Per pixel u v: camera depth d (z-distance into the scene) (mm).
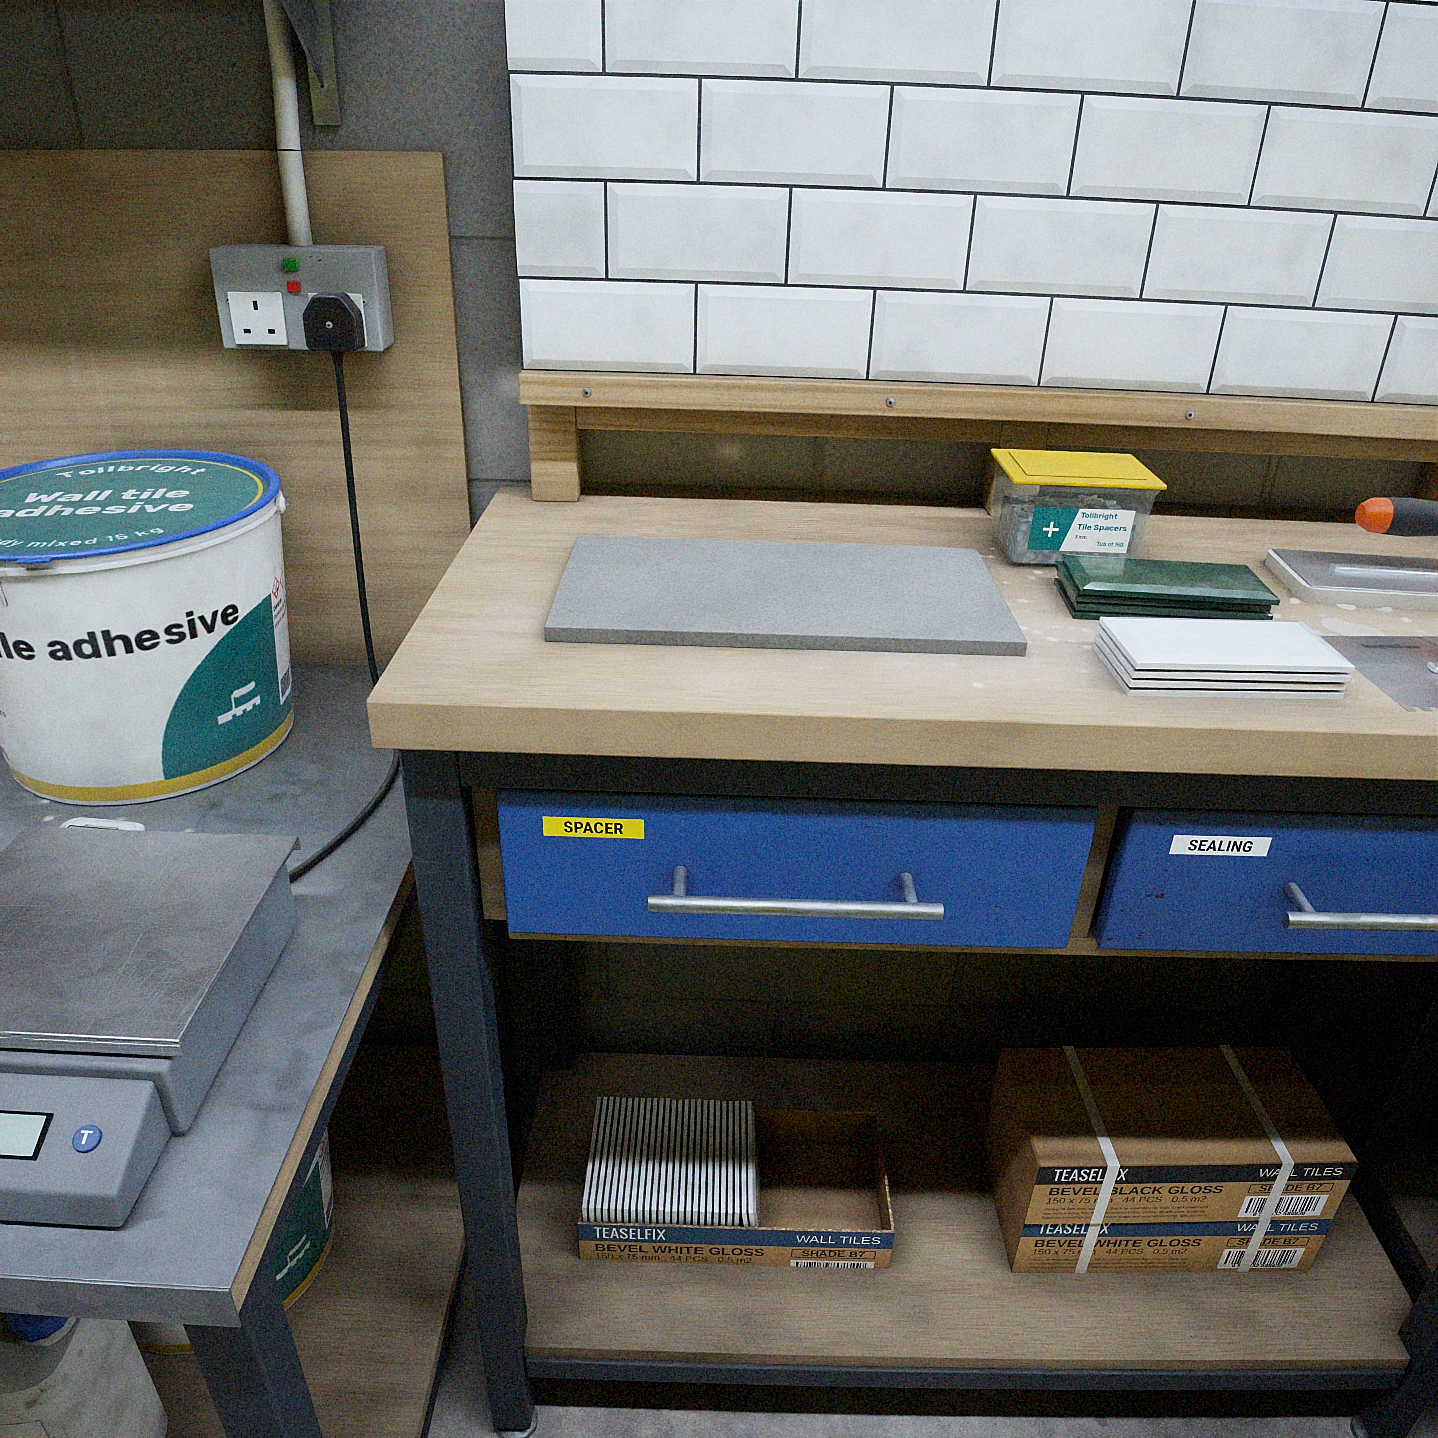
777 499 1083
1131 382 974
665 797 757
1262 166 888
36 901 705
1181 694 734
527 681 727
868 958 1390
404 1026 1457
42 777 925
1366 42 840
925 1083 1401
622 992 1422
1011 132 878
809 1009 1432
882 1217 1206
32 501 931
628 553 906
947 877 786
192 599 880
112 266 991
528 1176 1261
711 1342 1093
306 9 875
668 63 859
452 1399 1188
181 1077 626
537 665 748
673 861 782
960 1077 1412
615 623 783
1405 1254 1220
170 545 847
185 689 909
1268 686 733
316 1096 685
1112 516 907
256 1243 595
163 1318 568
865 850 776
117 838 769
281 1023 722
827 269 931
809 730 704
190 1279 559
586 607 807
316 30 899
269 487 958
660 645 782
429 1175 1257
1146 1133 1118
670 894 796
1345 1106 1512
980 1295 1145
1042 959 1387
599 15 845
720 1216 1162
